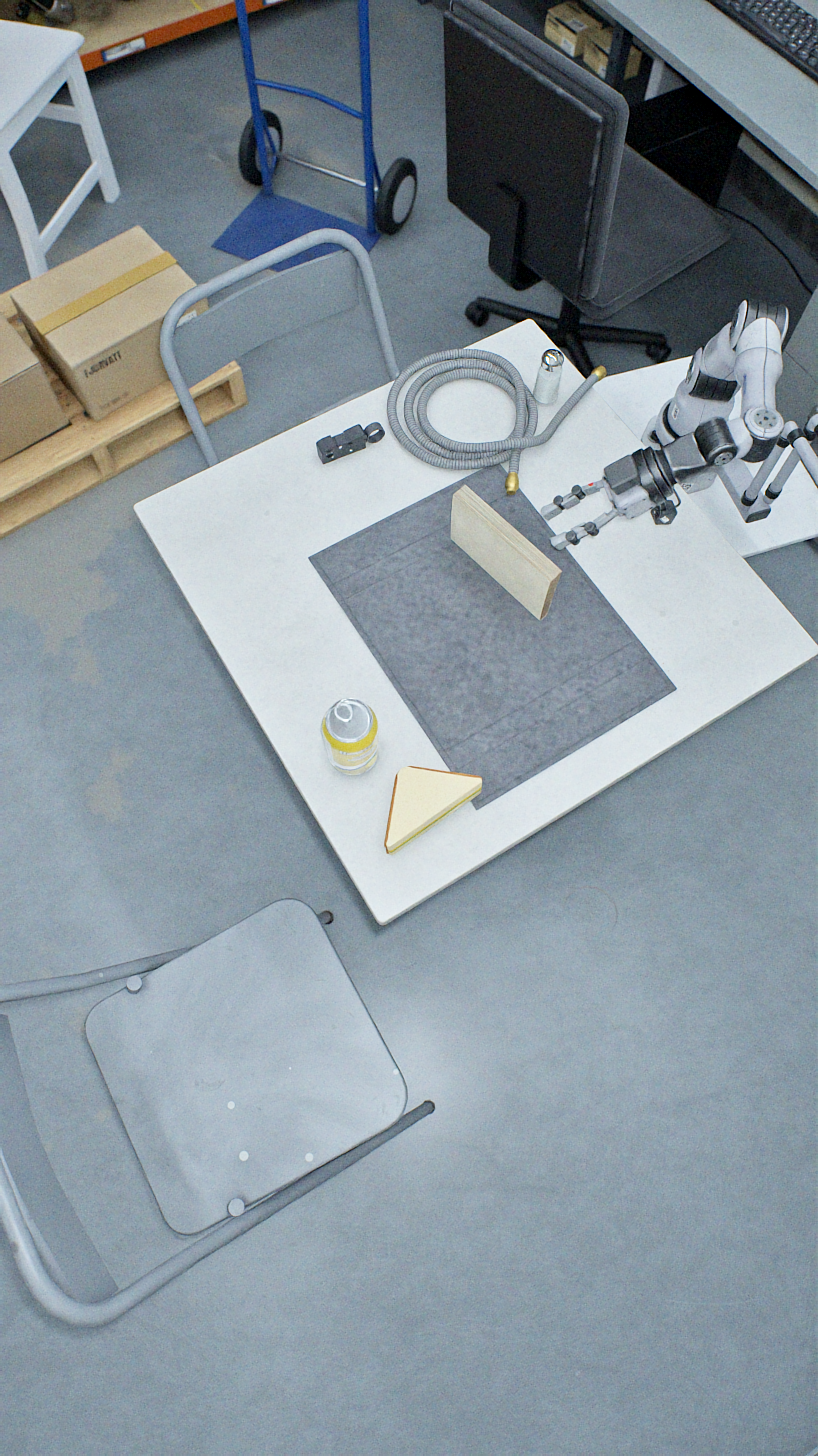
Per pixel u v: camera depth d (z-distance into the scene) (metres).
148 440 2.195
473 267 2.443
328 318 2.369
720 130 2.178
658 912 1.787
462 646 1.174
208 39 2.843
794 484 1.512
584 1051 1.689
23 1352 1.494
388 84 2.749
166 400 2.106
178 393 1.430
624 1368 1.492
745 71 1.660
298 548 1.234
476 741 1.125
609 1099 1.657
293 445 1.299
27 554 2.092
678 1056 1.685
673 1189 1.599
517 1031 1.702
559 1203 1.590
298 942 1.316
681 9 1.736
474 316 2.324
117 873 1.812
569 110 1.415
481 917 1.783
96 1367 1.488
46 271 2.353
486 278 2.427
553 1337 1.510
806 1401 1.470
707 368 1.265
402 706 1.147
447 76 1.594
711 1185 1.601
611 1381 1.484
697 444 1.016
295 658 1.171
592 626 1.186
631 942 1.765
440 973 1.742
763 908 1.790
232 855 1.827
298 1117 1.227
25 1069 1.670
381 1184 1.602
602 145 1.444
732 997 1.726
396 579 1.212
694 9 1.737
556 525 1.250
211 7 2.703
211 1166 1.203
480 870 1.818
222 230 2.496
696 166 2.247
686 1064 1.680
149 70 2.781
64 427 2.232
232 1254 1.557
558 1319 1.521
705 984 1.735
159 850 1.830
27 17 2.560
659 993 1.729
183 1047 1.260
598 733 1.130
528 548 1.106
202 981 1.294
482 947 1.761
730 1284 1.540
